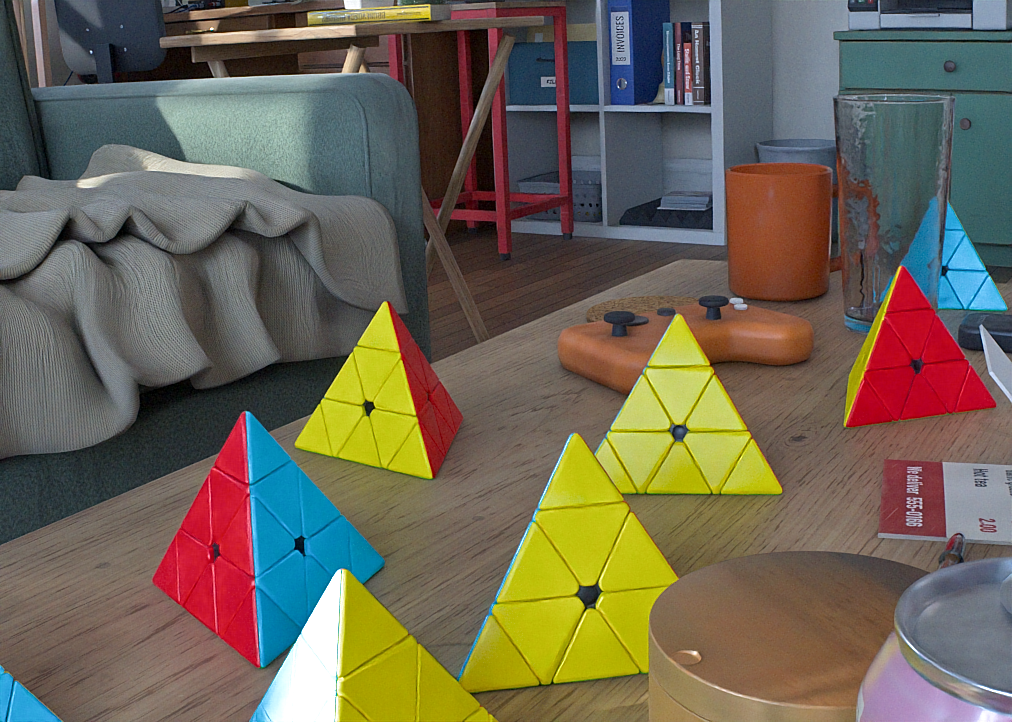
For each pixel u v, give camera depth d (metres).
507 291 3.149
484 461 0.641
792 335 0.771
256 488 0.463
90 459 1.193
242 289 1.214
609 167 3.794
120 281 1.145
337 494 0.605
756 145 3.601
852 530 0.532
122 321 1.118
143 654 0.453
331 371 1.483
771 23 3.798
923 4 3.309
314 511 0.489
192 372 1.111
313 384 1.458
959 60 3.076
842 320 0.887
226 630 0.459
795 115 3.829
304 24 3.891
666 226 3.748
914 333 0.672
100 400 1.085
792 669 0.299
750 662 0.303
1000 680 0.192
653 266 3.371
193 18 4.120
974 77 3.066
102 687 0.430
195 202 1.229
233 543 0.462
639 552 0.426
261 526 0.459
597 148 4.232
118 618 0.482
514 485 0.606
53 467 1.156
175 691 0.426
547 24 4.101
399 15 1.734
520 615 0.420
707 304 0.787
